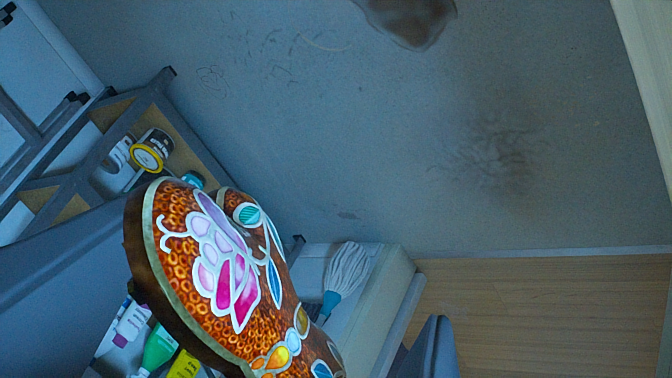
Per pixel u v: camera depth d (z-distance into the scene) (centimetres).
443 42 148.5
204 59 186.8
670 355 136.8
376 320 200.6
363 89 170.1
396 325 208.0
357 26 155.4
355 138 185.4
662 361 136.9
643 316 189.9
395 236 212.3
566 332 212.7
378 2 147.6
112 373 212.5
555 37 134.9
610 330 201.9
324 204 215.5
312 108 183.6
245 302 7.3
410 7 145.0
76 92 210.2
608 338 205.6
